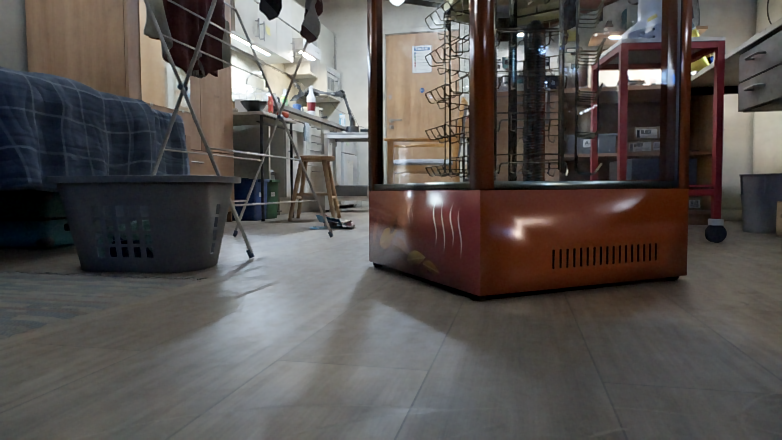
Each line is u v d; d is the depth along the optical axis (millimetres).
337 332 809
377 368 645
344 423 494
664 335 780
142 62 2767
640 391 566
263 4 1795
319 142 5353
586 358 677
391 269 1442
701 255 1694
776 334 782
